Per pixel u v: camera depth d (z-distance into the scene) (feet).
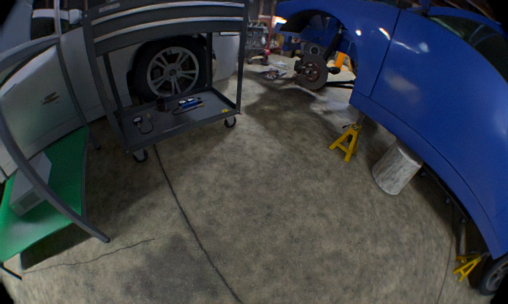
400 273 1.748
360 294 1.632
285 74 7.598
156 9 1.471
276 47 11.034
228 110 3.754
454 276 1.170
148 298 1.422
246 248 2.181
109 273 1.478
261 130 4.153
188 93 4.175
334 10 2.319
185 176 2.955
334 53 5.952
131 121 3.257
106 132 3.568
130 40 1.541
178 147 3.458
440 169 1.849
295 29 3.876
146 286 1.538
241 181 3.020
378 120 2.783
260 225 2.460
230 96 5.321
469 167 1.216
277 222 2.517
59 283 0.883
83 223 1.332
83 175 1.855
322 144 4.026
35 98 1.401
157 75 3.673
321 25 3.396
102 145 3.221
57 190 1.451
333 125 4.755
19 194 0.774
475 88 0.802
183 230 2.249
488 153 0.779
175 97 4.001
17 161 0.438
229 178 3.039
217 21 2.115
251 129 4.142
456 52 0.900
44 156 1.510
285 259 2.098
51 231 1.009
